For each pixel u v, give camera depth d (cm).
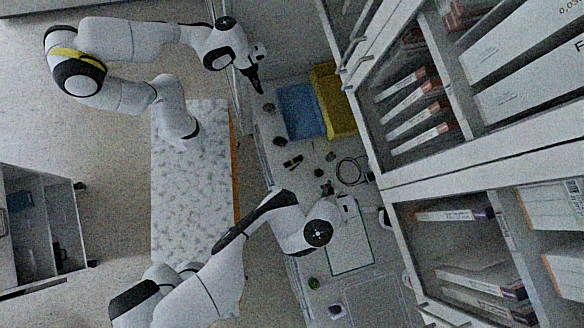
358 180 137.4
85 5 225.2
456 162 50.5
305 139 137.6
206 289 56.7
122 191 204.6
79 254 179.2
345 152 139.3
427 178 62.9
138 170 209.1
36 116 206.1
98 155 207.0
